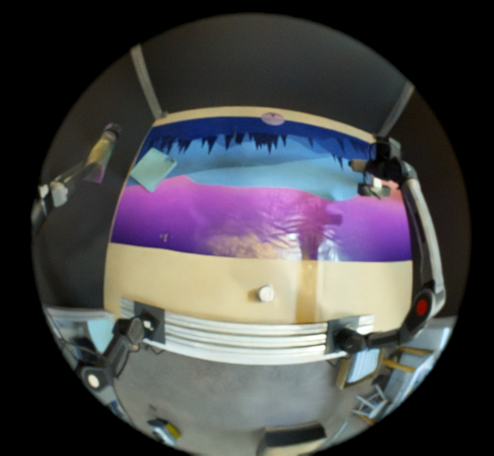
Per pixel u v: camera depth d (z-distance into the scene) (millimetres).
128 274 567
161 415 869
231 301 558
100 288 516
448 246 306
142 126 684
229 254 596
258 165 688
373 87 432
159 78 505
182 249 598
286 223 627
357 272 584
